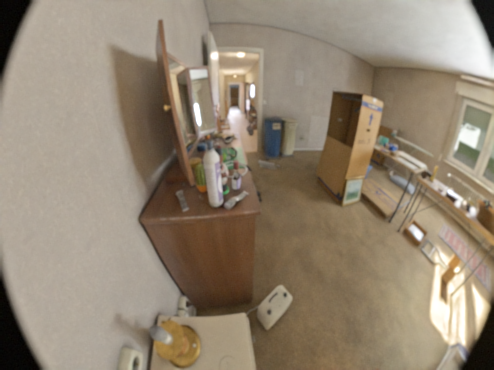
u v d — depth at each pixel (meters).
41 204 0.078
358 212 1.644
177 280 0.585
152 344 0.293
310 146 3.645
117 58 0.257
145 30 0.364
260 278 1.053
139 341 0.243
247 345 0.336
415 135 2.033
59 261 0.096
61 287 0.085
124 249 0.303
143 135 0.458
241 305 0.871
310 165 2.876
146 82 0.446
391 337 0.464
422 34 0.739
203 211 0.444
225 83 9.363
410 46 1.150
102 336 0.134
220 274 0.604
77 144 0.165
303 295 0.911
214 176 0.414
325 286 0.943
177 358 0.262
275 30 2.318
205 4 1.467
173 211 0.434
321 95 3.084
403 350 0.349
